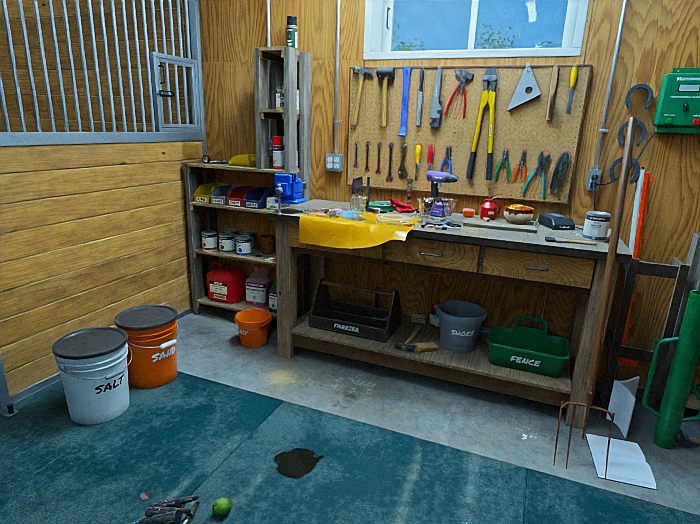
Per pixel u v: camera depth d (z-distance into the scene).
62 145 2.389
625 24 2.272
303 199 2.634
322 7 2.807
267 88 2.865
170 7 2.925
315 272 3.175
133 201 2.855
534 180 2.581
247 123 3.201
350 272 3.192
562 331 2.755
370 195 2.995
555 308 2.737
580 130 2.433
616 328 2.419
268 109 2.800
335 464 1.990
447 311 2.745
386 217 2.585
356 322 2.897
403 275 3.049
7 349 2.277
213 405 2.370
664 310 2.523
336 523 1.696
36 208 2.310
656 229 2.441
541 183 2.572
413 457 2.049
